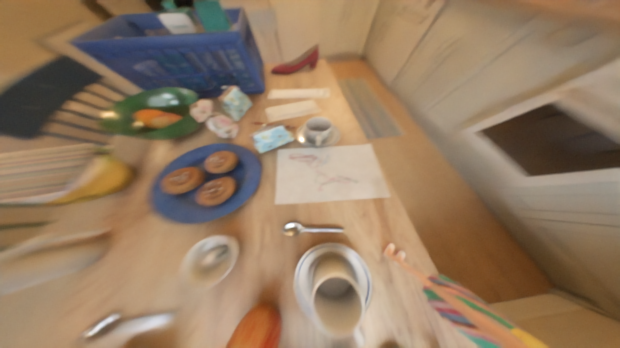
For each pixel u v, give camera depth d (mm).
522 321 595
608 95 472
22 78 330
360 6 1448
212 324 200
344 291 208
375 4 1444
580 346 489
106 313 207
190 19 301
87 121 1457
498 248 810
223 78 423
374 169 328
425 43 1080
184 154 336
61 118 1490
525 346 60
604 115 485
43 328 200
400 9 1158
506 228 862
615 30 459
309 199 293
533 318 601
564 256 643
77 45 297
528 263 771
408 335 191
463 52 866
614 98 464
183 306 210
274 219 273
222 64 382
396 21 1277
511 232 843
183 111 428
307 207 285
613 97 466
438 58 982
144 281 226
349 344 188
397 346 186
